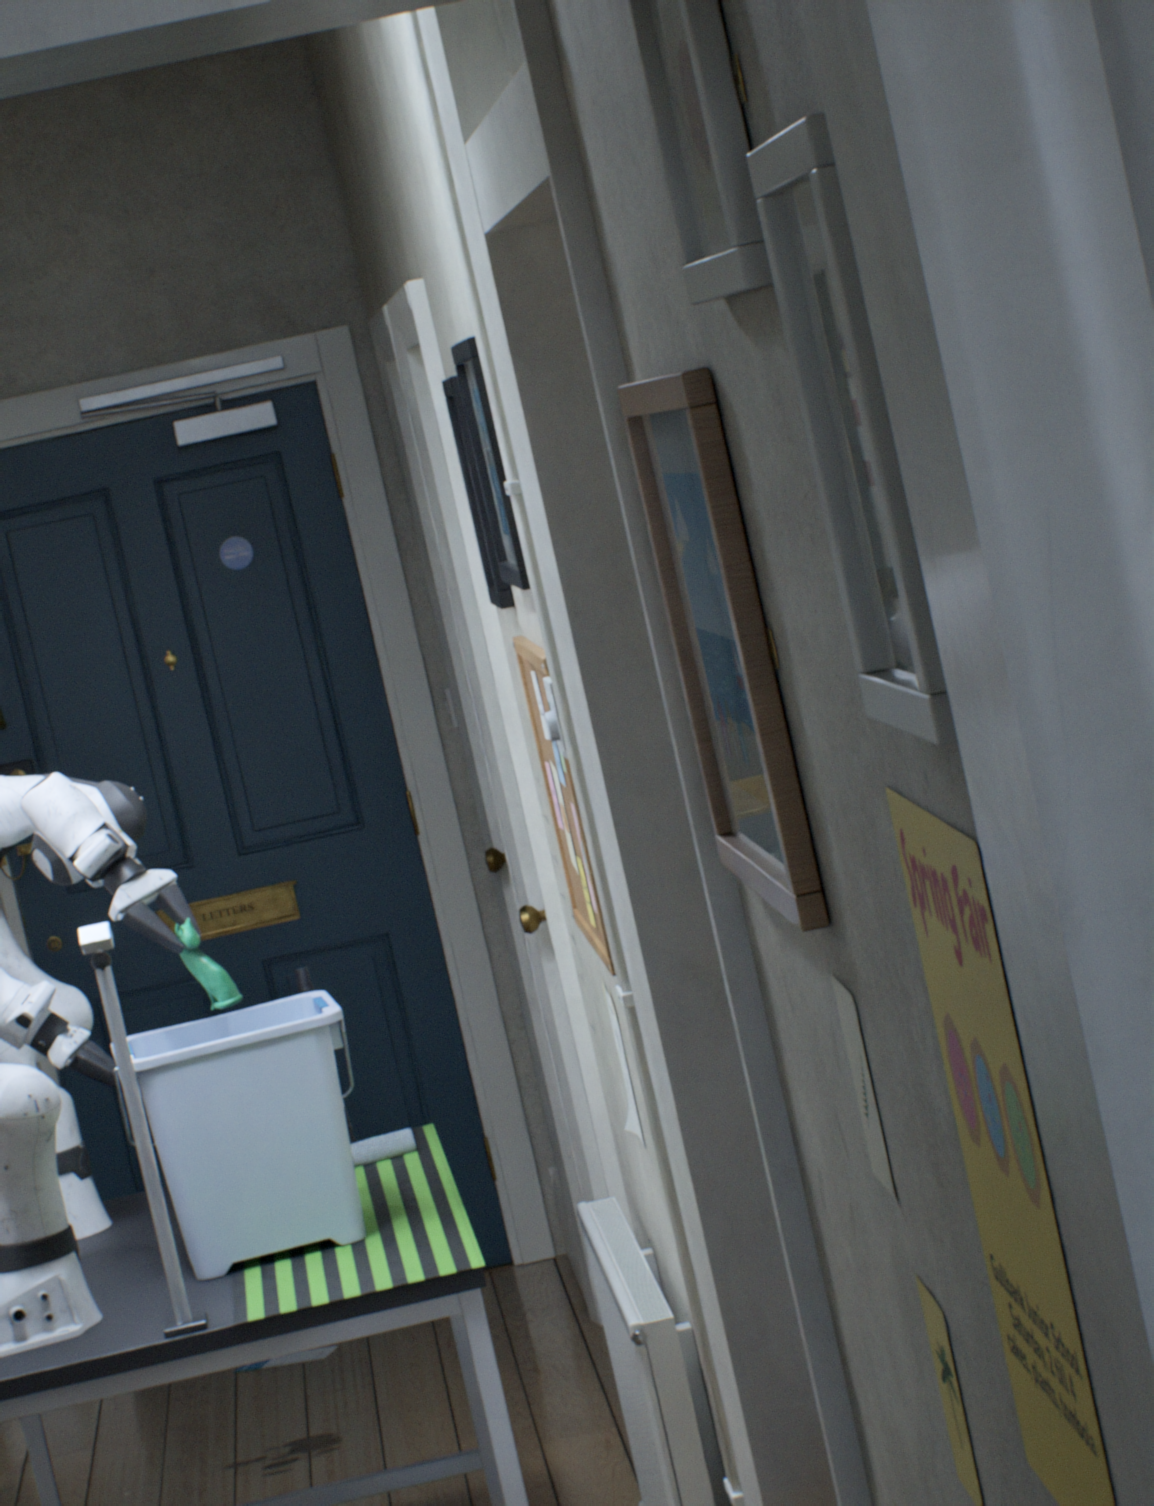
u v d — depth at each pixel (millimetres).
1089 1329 1928
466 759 8408
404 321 6840
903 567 2036
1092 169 1723
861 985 2771
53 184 8962
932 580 1893
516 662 6168
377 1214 6116
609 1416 7701
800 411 2434
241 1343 5570
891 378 1880
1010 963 1918
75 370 8992
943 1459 2918
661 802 4676
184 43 1801
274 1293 5709
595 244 3440
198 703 9067
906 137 1728
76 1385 5562
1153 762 1744
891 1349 3098
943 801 2217
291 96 8992
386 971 9154
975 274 1732
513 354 4628
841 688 2531
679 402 2878
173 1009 9115
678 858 4682
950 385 1738
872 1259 3089
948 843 2223
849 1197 3153
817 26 1865
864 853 2599
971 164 1728
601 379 3448
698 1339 4933
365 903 9128
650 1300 5474
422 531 8316
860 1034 2825
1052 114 1720
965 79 1724
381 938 9148
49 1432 8568
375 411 9053
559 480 4642
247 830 9107
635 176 3039
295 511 9057
